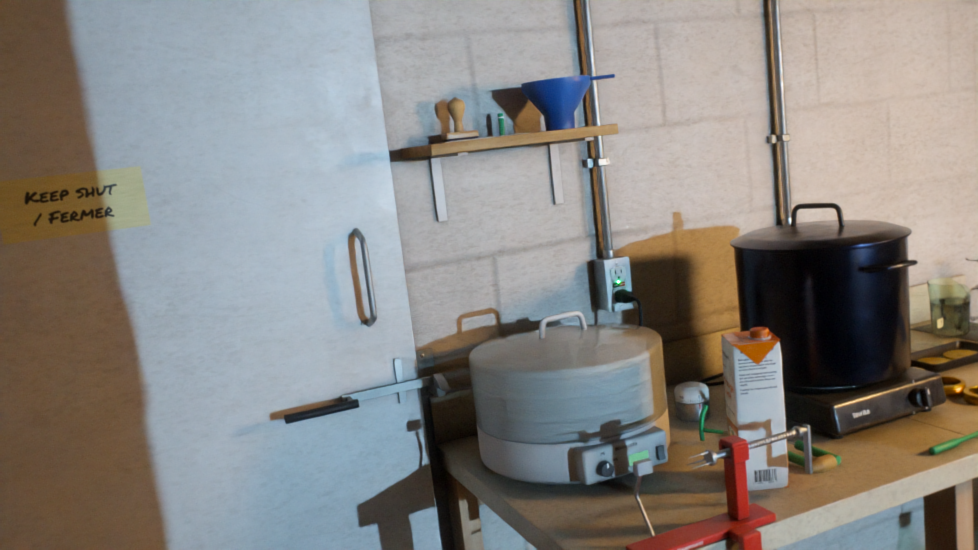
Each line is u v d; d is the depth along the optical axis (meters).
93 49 1.270
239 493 1.425
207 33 1.330
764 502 1.218
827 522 1.192
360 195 1.452
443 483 1.640
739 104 1.818
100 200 1.295
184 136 1.332
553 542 1.175
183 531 1.396
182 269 1.352
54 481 1.312
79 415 1.316
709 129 1.794
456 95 1.567
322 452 1.473
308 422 1.458
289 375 1.437
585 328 1.462
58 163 1.268
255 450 1.428
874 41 1.946
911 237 2.057
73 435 1.315
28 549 1.307
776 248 1.427
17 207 1.253
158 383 1.356
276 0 1.365
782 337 1.455
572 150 1.673
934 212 2.079
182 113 1.328
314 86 1.403
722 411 1.613
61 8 1.248
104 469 1.338
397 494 1.536
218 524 1.417
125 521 1.359
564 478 1.326
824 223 1.526
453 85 1.563
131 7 1.284
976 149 2.112
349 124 1.432
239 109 1.360
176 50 1.315
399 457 1.530
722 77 1.793
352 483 1.501
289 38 1.379
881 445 1.370
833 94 1.916
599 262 1.691
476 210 1.607
